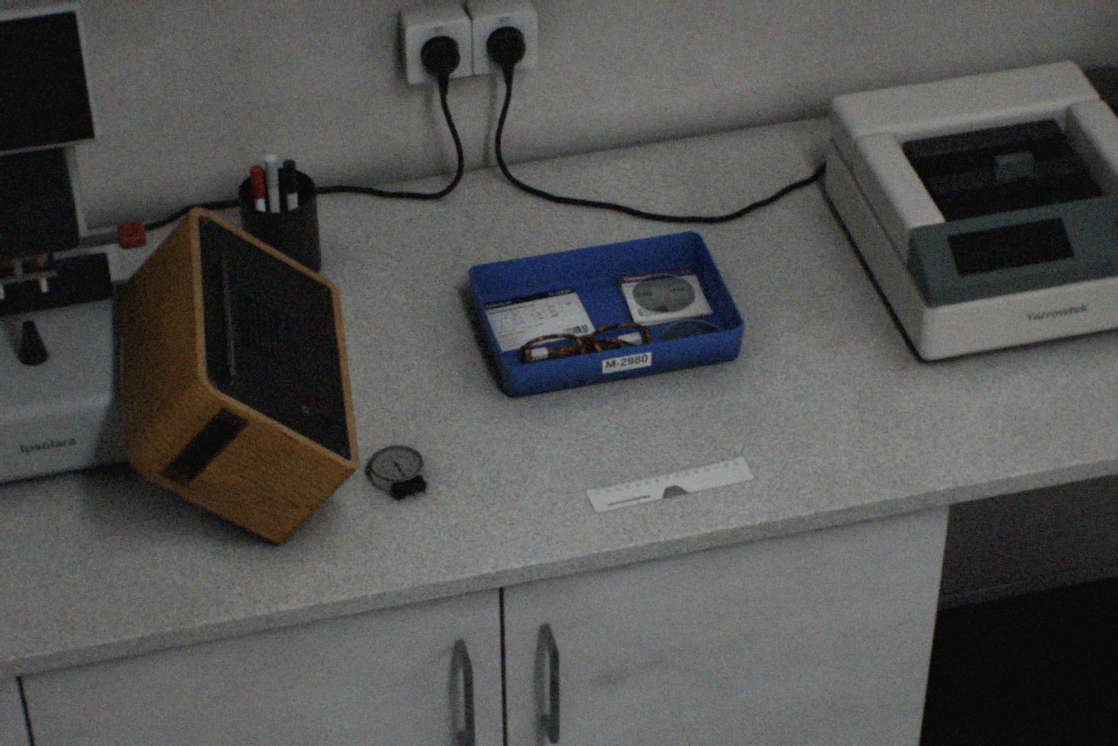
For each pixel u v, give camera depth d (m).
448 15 2.696
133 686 2.368
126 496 2.448
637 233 2.758
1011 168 2.614
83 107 2.345
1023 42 2.941
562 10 2.757
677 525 2.412
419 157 2.833
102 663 2.340
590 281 2.686
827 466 2.473
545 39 2.775
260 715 2.434
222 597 2.344
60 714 2.367
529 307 2.656
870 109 2.697
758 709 2.611
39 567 2.375
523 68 2.792
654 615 2.483
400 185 2.828
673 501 2.437
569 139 2.868
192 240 2.413
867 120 2.681
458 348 2.613
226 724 2.431
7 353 2.463
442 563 2.375
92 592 2.350
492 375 2.580
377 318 2.651
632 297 2.661
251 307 2.414
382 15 2.705
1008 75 2.744
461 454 2.490
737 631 2.527
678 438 2.506
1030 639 3.358
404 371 2.586
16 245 2.331
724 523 2.414
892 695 2.650
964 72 2.948
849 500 2.436
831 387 2.562
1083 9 2.933
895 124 2.676
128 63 2.665
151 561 2.380
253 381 2.323
